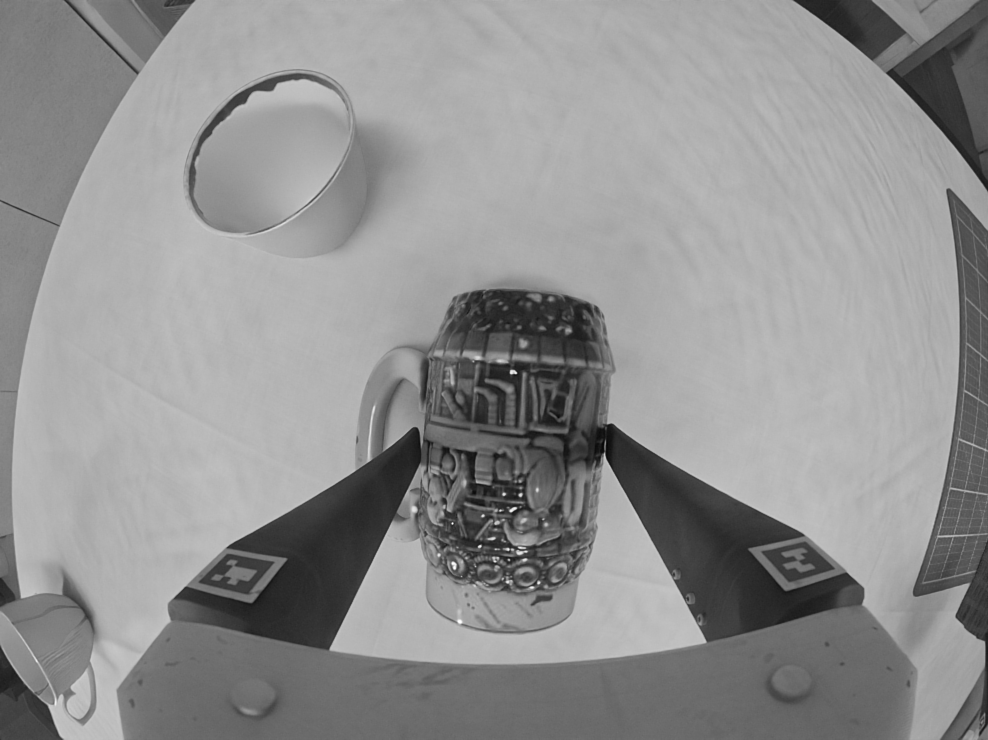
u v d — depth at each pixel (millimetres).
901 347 256
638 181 247
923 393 256
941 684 254
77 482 221
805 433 247
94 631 214
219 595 58
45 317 223
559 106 247
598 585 237
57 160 645
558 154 245
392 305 237
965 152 1232
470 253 240
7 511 688
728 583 69
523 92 246
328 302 236
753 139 254
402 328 237
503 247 241
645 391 242
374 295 237
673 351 244
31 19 287
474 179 242
